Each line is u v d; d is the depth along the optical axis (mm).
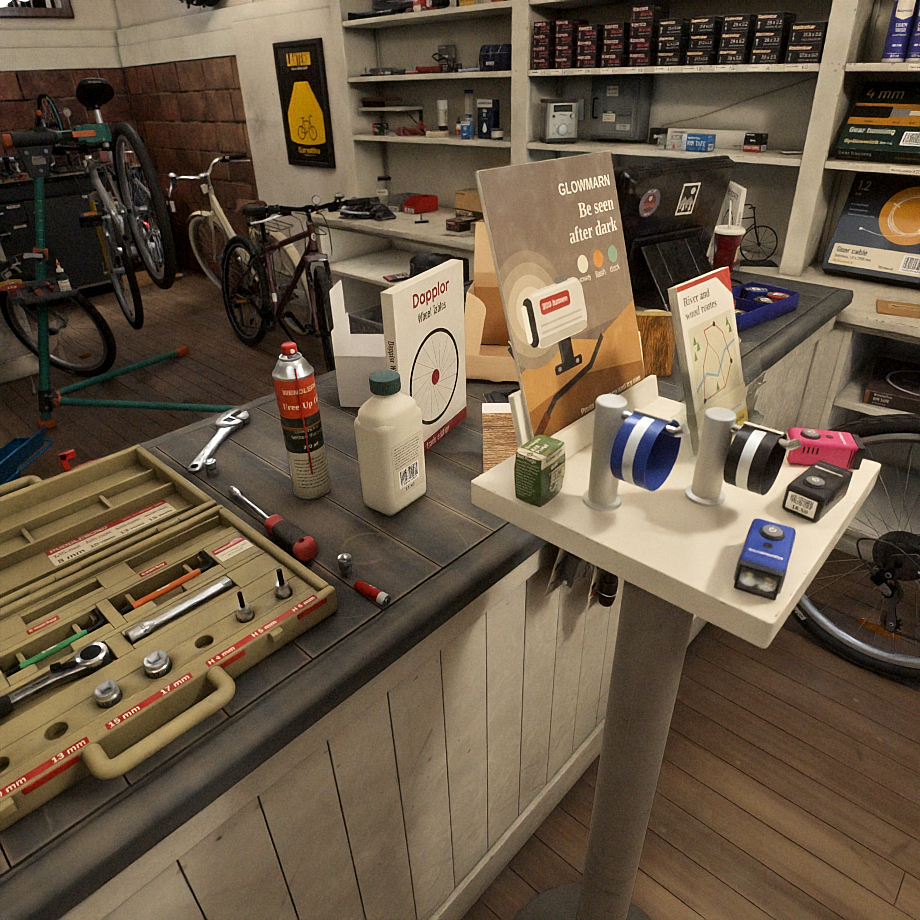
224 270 4117
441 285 1018
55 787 563
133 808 561
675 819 1420
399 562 847
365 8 3325
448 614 800
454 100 3243
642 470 493
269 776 689
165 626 714
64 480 992
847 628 1897
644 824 850
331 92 3715
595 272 655
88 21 5057
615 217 673
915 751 1541
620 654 714
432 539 888
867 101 2032
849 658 1778
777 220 2442
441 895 1174
